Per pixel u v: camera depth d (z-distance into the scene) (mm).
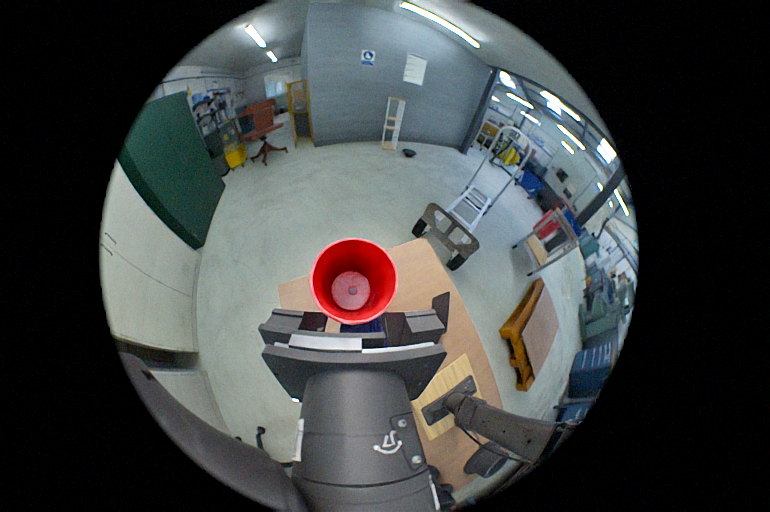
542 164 3543
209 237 1087
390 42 710
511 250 1399
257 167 1780
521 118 4061
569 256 1785
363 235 1256
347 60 947
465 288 1096
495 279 1166
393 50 854
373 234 1271
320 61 859
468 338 366
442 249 1269
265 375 645
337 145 2197
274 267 1035
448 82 1402
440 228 1396
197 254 897
